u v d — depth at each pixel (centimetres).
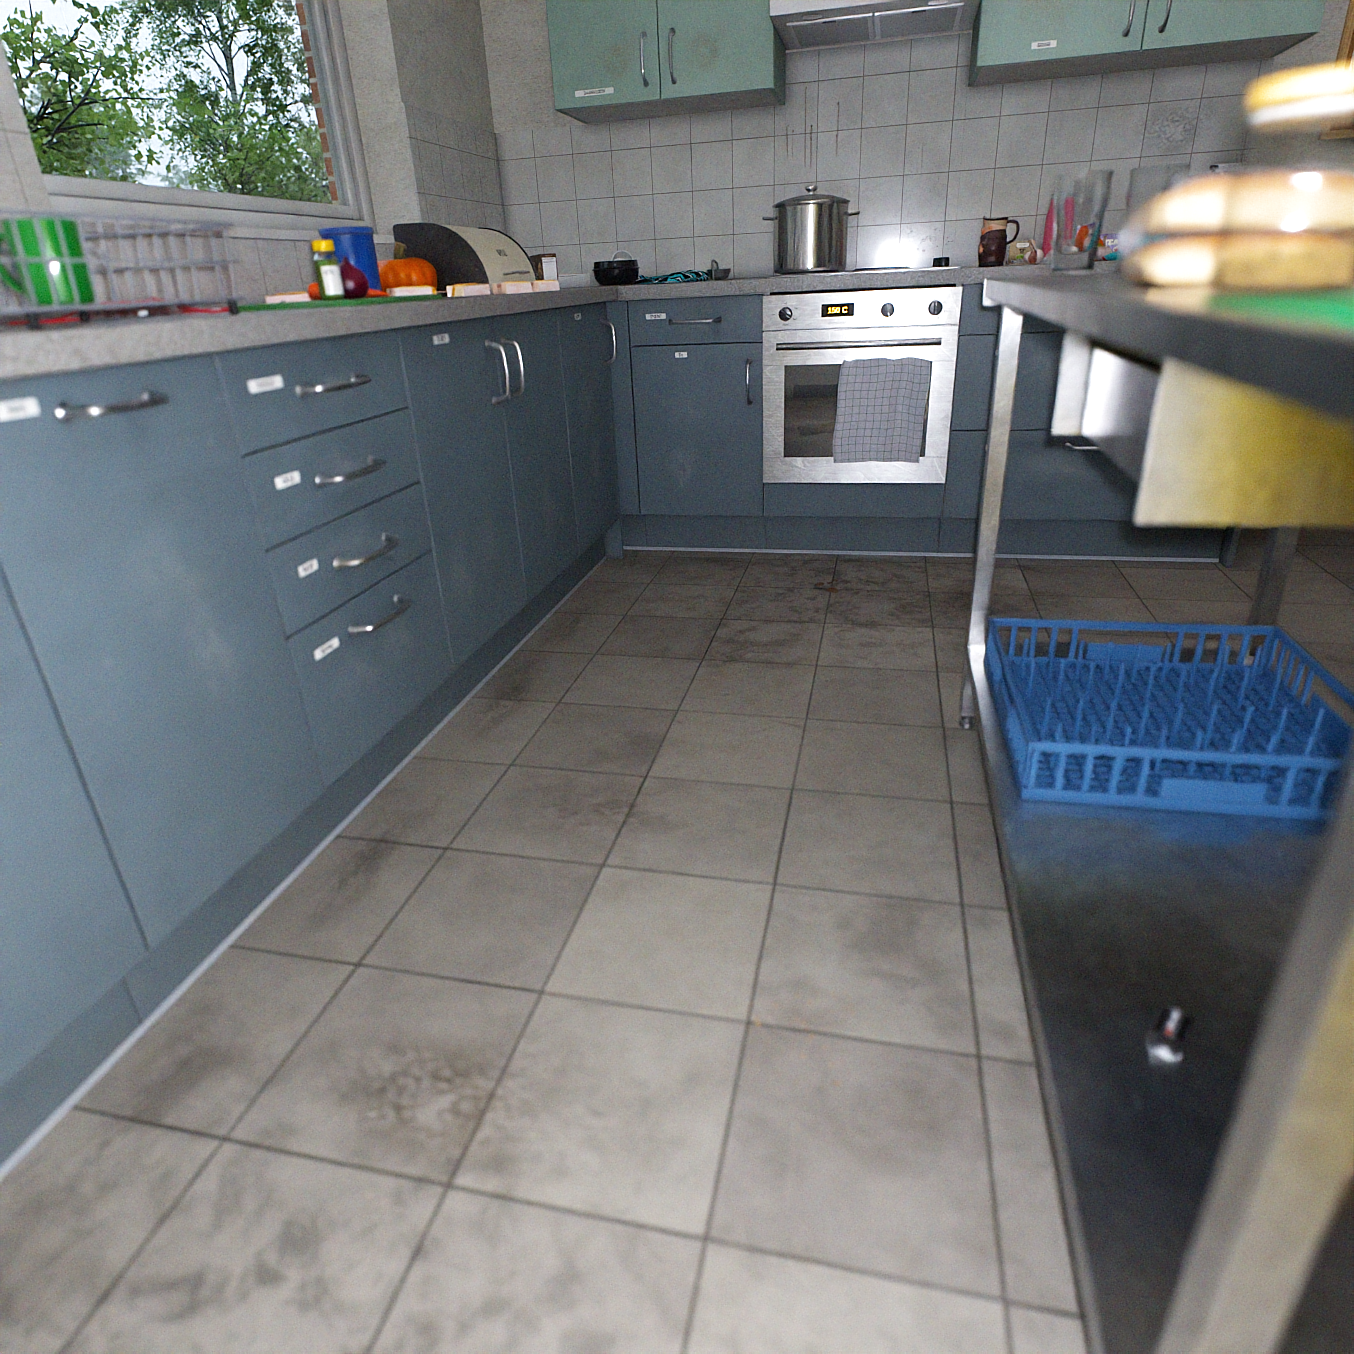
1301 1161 40.5
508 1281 89.2
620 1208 95.6
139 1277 91.3
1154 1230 71.2
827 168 304.8
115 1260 93.1
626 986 125.5
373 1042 118.4
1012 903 110.6
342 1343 84.6
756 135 305.6
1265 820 121.2
